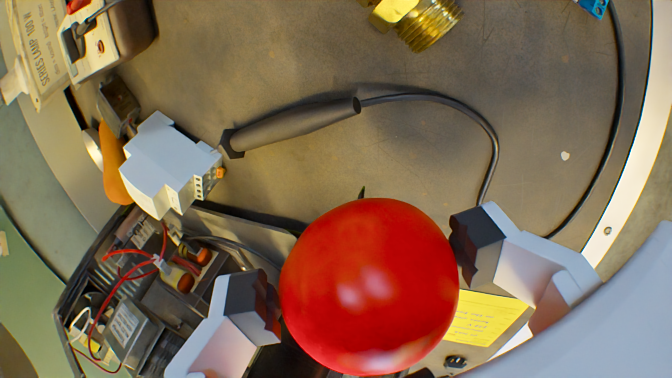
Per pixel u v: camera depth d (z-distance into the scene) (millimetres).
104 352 186
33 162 253
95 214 379
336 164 170
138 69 176
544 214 127
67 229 347
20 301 198
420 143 135
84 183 349
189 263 280
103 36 106
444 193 151
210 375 56
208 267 290
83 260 268
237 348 66
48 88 153
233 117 176
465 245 70
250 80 148
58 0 107
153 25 136
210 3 115
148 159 182
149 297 367
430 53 100
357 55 115
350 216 71
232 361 63
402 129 134
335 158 167
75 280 243
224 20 121
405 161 147
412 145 138
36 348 206
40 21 98
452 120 119
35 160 257
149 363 206
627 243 878
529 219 135
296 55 126
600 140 82
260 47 129
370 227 68
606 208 100
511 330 233
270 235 238
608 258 1021
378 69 116
